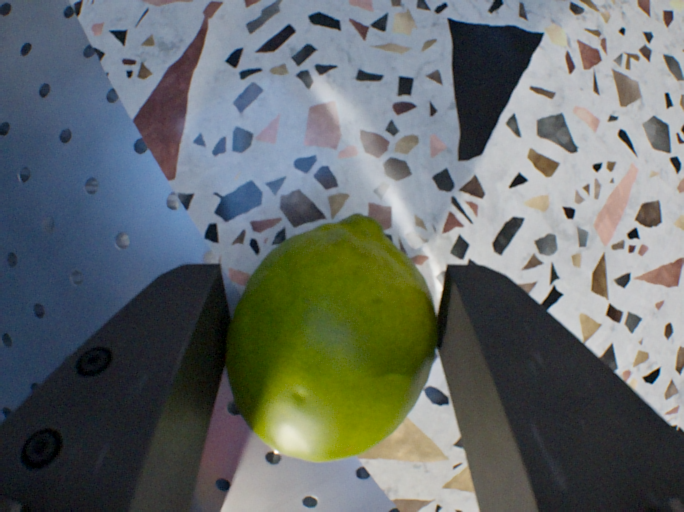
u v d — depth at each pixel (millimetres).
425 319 97
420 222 139
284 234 138
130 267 138
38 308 141
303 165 137
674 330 146
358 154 137
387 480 146
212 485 145
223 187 136
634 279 144
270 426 91
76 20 130
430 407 145
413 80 136
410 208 139
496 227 140
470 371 82
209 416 88
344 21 133
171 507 62
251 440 144
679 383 148
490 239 141
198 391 82
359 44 134
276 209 138
